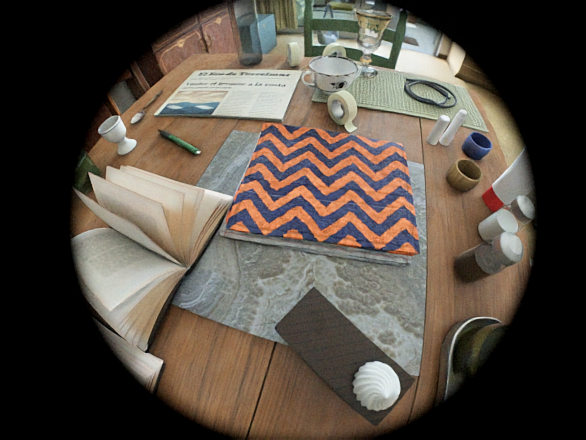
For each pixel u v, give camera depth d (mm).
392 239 237
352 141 318
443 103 398
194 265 237
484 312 210
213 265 241
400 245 234
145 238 174
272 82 436
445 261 242
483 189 296
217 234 261
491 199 269
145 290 181
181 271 219
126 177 213
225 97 412
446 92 412
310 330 171
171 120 390
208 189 296
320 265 240
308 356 161
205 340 204
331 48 426
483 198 284
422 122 374
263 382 187
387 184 276
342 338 167
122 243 222
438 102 407
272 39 2176
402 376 151
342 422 166
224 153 332
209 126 373
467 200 286
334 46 424
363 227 245
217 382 185
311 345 165
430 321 210
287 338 168
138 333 179
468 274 217
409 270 235
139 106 429
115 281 168
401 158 300
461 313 212
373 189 273
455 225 266
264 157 304
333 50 431
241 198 262
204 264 242
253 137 349
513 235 170
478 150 310
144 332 193
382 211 256
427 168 316
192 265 238
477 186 299
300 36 2479
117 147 359
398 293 223
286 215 255
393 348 196
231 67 497
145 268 194
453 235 259
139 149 351
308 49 727
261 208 260
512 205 203
